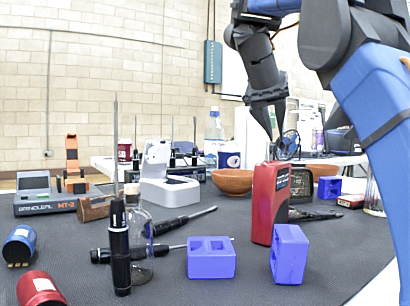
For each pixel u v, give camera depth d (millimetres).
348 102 193
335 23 178
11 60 4128
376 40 165
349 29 174
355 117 189
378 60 161
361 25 169
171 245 352
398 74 155
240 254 327
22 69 4256
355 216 462
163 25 5683
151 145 604
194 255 265
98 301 219
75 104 4861
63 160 4829
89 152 5093
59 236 358
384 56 161
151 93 5702
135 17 5316
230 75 6721
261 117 479
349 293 227
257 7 354
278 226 287
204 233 397
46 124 4600
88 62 4908
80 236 365
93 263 290
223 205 551
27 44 4245
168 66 5853
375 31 180
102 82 5103
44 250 310
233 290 247
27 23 4188
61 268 271
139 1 5318
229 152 719
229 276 268
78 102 4888
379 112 166
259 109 469
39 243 328
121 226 225
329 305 212
